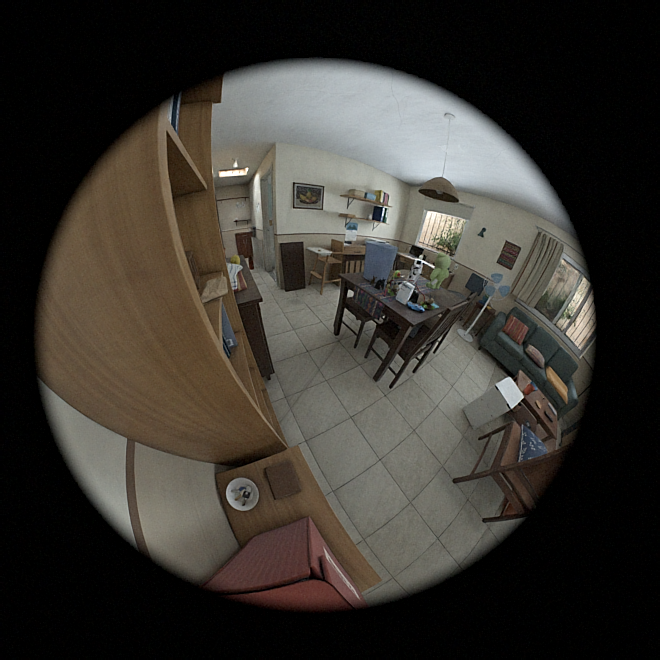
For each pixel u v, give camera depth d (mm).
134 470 116
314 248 2386
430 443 913
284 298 2478
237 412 232
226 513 273
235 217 3613
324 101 448
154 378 118
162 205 52
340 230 2474
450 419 1043
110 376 84
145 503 91
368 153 1337
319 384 1346
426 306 985
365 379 1400
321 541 202
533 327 1106
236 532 226
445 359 1609
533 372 948
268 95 345
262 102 416
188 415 179
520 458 327
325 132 942
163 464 192
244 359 611
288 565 85
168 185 52
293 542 157
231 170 2159
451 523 407
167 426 170
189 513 162
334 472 814
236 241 3984
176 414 165
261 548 148
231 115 495
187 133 158
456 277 2325
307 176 1641
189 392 155
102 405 88
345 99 404
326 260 2305
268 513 292
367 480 765
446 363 1559
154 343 101
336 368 1487
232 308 651
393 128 665
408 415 1116
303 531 198
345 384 1355
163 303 89
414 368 1429
